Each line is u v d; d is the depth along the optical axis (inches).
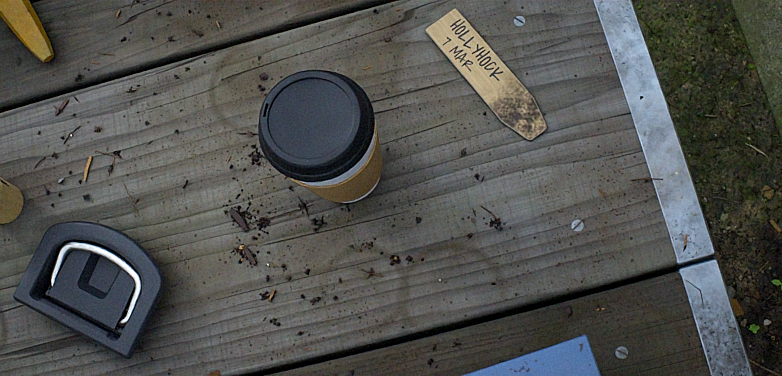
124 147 28.78
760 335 54.23
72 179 28.72
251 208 27.61
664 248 25.53
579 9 27.96
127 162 28.62
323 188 24.45
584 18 27.86
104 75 29.68
